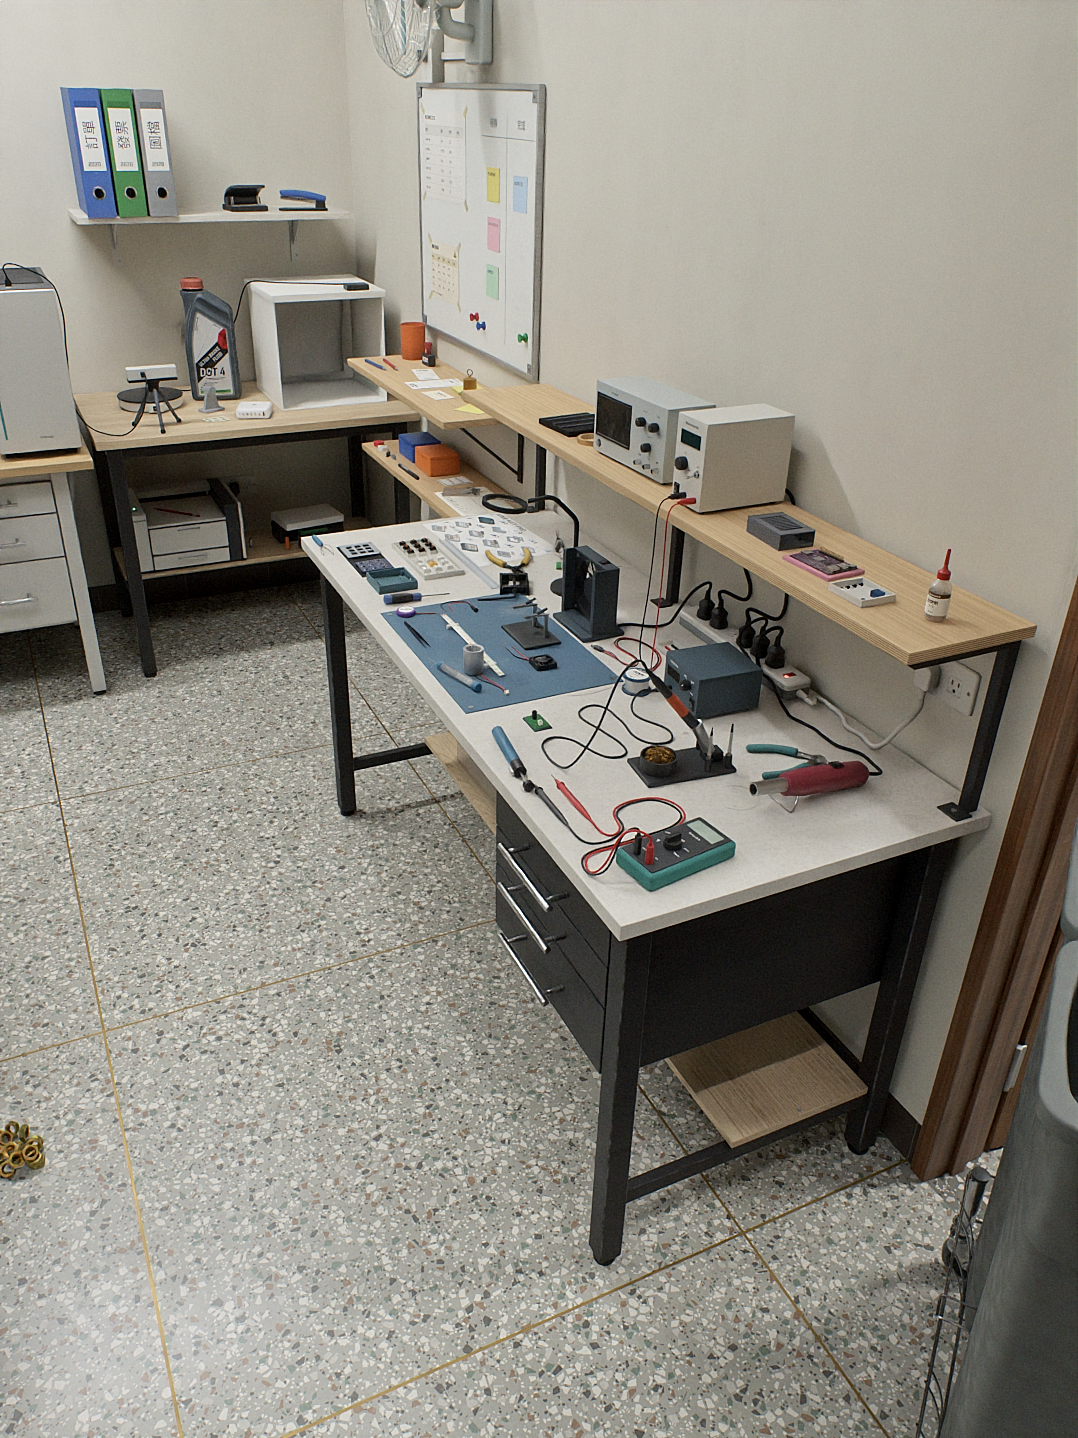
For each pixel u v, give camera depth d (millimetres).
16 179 3253
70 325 3486
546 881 1661
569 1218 1864
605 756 1730
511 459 2934
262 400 3554
